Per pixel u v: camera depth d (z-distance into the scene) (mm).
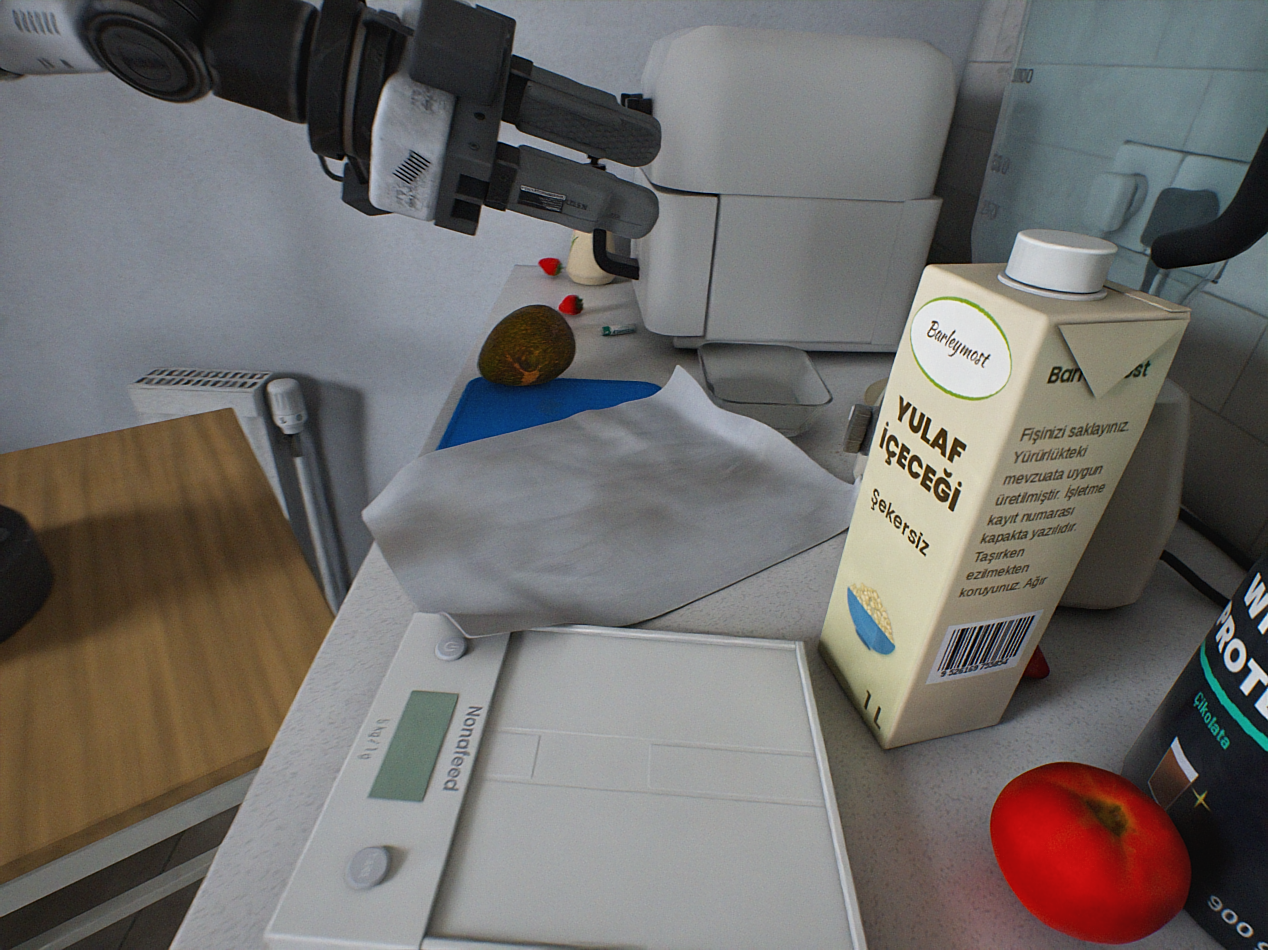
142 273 1034
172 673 441
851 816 301
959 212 913
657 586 424
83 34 267
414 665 337
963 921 266
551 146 954
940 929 263
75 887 1081
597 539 461
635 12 874
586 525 474
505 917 244
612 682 338
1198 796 264
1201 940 264
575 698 329
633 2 868
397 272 1041
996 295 240
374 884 248
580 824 275
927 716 323
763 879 260
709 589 424
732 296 715
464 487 502
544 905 248
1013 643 309
